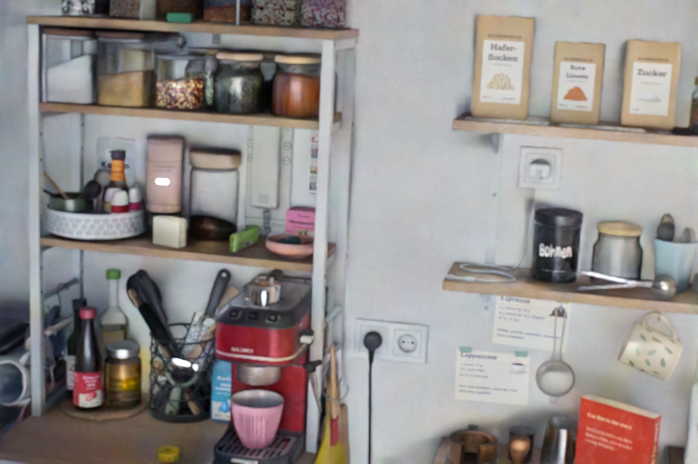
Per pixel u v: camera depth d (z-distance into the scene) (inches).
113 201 89.05
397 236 92.53
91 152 138.32
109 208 90.42
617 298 82.61
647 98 82.42
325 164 83.27
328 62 81.85
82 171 95.84
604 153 87.90
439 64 89.30
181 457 85.58
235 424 84.19
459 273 87.66
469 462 88.24
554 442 87.27
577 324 90.76
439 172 90.86
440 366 93.77
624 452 79.20
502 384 92.90
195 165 89.67
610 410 79.57
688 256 84.11
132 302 94.55
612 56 86.45
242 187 94.53
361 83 90.87
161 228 88.69
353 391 95.76
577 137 81.13
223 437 86.02
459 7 88.18
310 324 86.05
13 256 143.11
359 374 95.37
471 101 89.31
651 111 82.51
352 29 87.35
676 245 83.76
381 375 94.98
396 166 91.50
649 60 81.91
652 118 82.60
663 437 90.96
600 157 88.02
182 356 91.31
